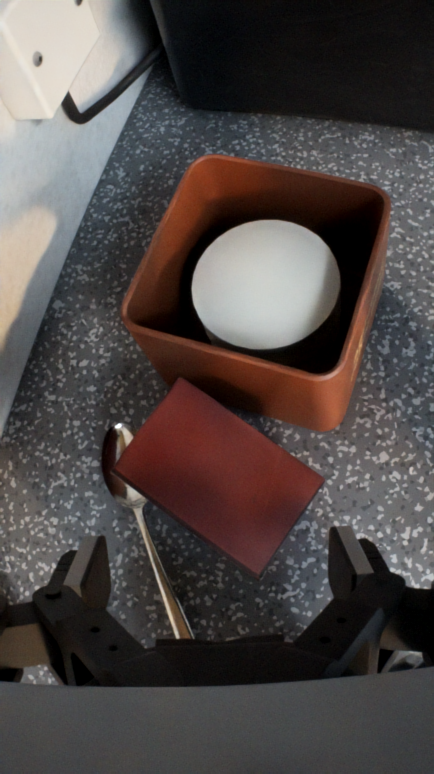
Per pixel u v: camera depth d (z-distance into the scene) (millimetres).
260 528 249
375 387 317
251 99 375
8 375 338
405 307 329
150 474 252
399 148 368
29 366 351
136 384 337
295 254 288
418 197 353
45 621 150
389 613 150
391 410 311
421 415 308
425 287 332
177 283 315
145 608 295
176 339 258
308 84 350
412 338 323
